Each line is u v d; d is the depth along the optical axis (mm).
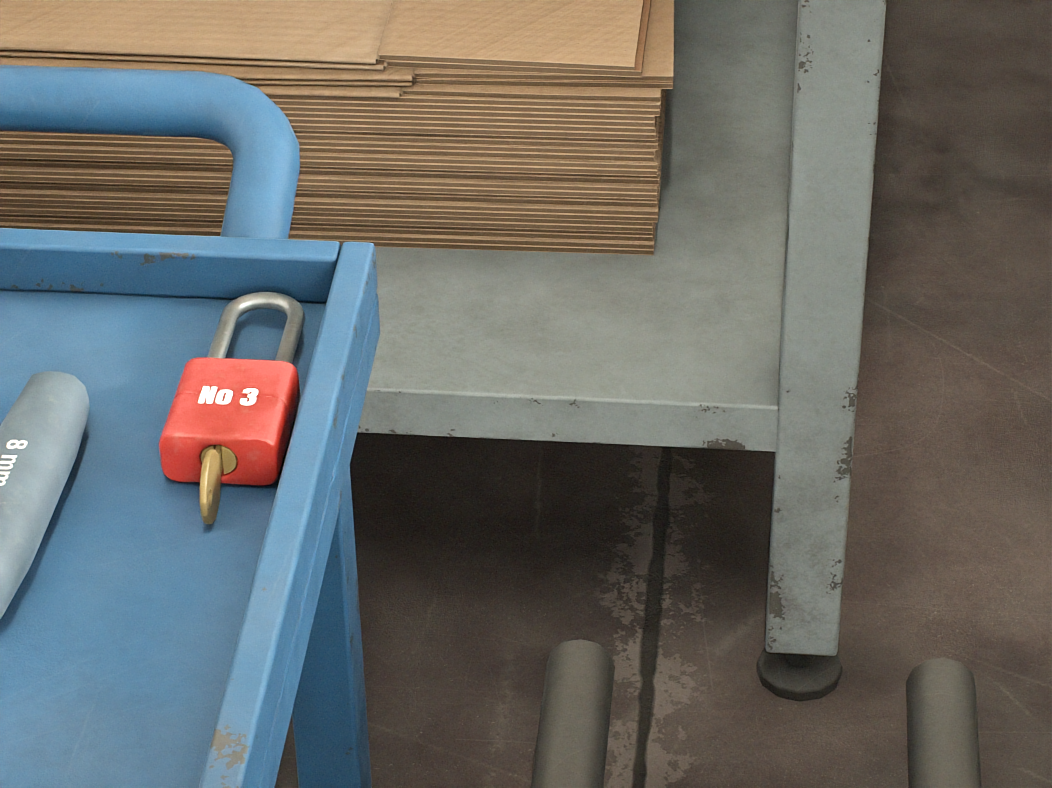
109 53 1455
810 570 1444
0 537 804
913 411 1707
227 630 804
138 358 915
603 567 1591
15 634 804
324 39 1457
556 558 1598
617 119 1444
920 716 1130
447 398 1399
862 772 1452
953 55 2066
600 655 1162
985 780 1445
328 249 931
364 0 1491
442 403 1402
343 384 875
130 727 771
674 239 1508
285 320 932
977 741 1128
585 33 1461
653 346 1427
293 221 1500
